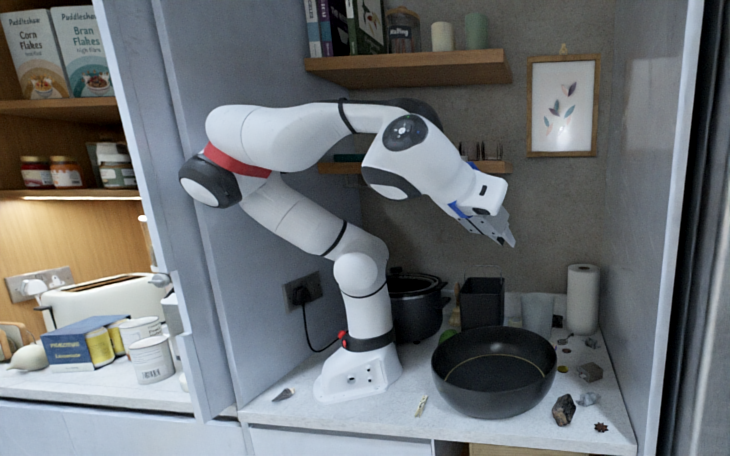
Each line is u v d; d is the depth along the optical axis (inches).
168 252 26.35
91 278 50.16
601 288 47.88
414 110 22.09
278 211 29.35
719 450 21.34
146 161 24.79
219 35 28.96
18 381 36.01
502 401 28.54
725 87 18.24
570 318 46.02
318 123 23.35
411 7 44.24
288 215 29.62
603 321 45.60
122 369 38.15
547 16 42.61
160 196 25.74
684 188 23.33
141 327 39.29
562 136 45.18
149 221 25.45
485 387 34.27
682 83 19.93
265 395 33.49
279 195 29.54
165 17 24.90
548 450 32.40
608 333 41.70
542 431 28.60
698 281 21.04
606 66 43.07
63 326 40.87
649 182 25.77
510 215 48.79
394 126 18.94
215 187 24.61
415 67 37.94
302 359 39.59
